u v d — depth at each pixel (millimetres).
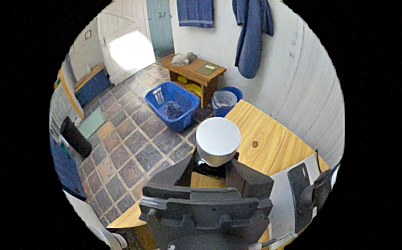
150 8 1610
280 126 335
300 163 243
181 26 1183
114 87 2025
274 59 870
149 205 61
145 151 1256
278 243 122
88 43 1353
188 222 53
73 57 1178
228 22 901
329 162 248
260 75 1096
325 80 169
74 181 782
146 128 1427
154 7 1650
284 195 204
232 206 57
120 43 1572
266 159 280
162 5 1729
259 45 762
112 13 944
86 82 1569
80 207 513
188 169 122
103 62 2047
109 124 1490
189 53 1403
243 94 1414
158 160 1198
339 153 183
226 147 109
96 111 1664
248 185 76
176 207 61
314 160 237
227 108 1192
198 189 72
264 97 1224
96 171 1084
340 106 144
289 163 264
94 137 1368
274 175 238
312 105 254
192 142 1306
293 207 178
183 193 70
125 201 927
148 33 1888
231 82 1426
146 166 1159
